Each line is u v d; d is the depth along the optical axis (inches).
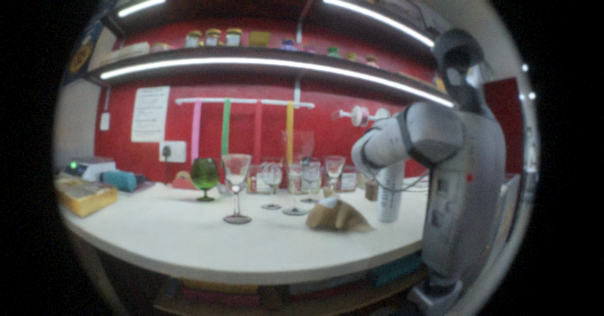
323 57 25.95
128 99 27.39
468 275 19.62
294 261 11.26
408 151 9.37
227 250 11.85
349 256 11.73
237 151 33.07
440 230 9.18
